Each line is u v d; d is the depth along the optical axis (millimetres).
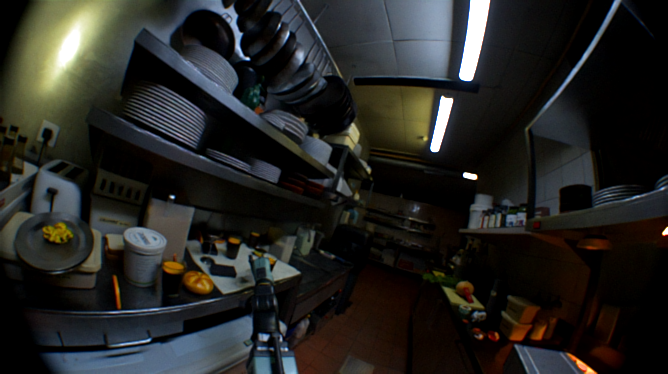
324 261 1791
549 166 728
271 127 714
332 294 1417
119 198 345
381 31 1113
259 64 717
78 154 258
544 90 755
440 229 4553
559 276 412
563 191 330
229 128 924
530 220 428
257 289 426
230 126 897
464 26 792
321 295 1182
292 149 863
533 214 434
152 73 437
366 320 1756
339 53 1475
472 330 476
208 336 379
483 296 847
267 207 1321
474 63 964
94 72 250
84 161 285
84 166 286
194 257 552
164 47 282
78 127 244
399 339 1410
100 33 209
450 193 4788
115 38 274
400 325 1716
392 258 4651
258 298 386
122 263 268
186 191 746
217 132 860
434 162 2954
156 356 182
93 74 248
